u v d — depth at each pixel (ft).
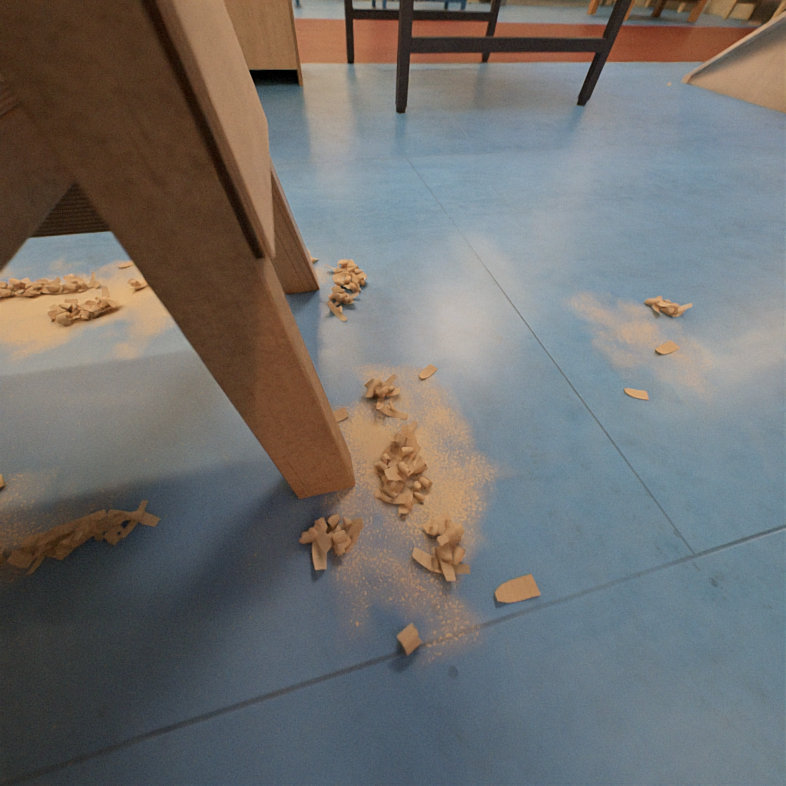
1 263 0.536
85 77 0.458
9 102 0.608
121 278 1.996
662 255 2.366
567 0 18.010
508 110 4.623
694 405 1.548
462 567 1.071
